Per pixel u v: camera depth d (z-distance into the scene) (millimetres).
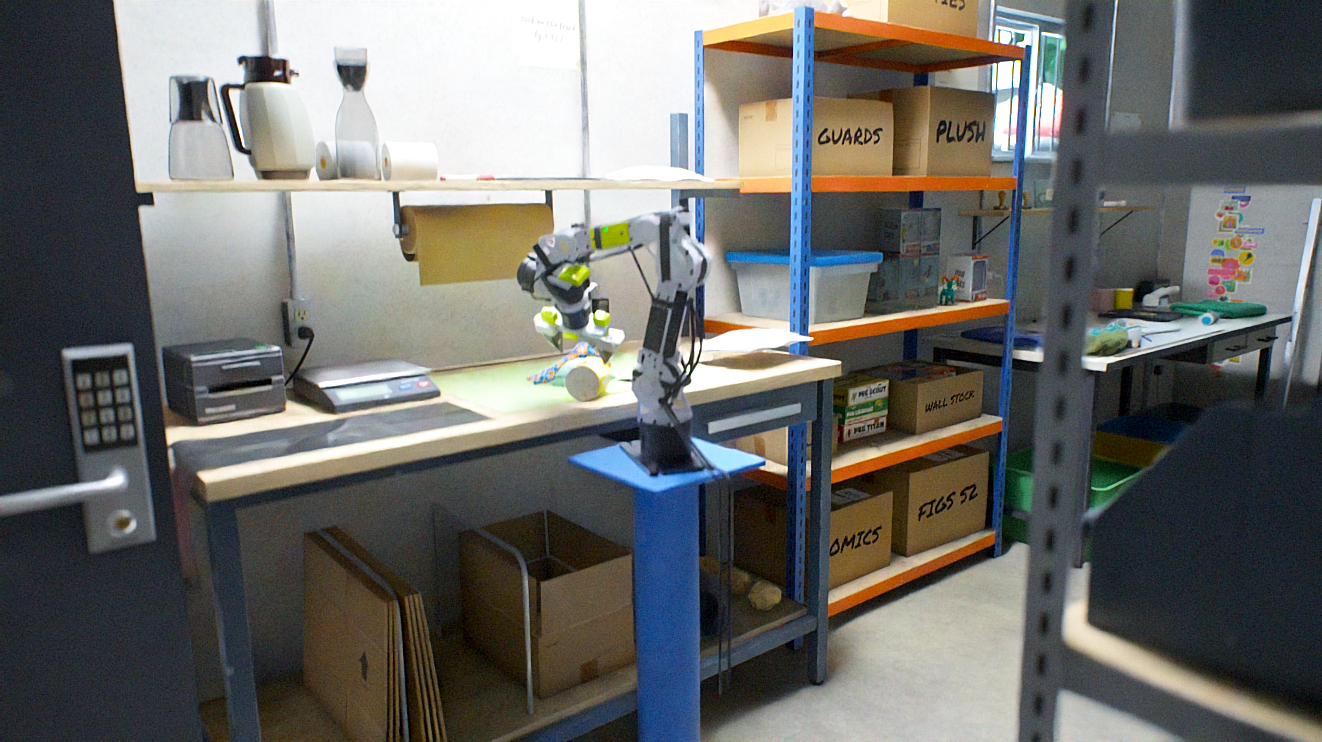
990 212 3529
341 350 2154
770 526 2881
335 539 2022
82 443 1133
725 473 1613
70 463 1150
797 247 2464
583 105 2456
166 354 1821
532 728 1940
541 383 2097
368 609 1768
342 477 1565
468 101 2268
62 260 1114
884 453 2837
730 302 2926
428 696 1799
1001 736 2247
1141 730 2266
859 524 2897
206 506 1443
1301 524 661
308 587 2054
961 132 2964
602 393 1984
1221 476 700
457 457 1698
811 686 2484
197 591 2027
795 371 2217
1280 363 4756
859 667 2580
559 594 2007
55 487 1144
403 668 1767
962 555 3196
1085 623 805
